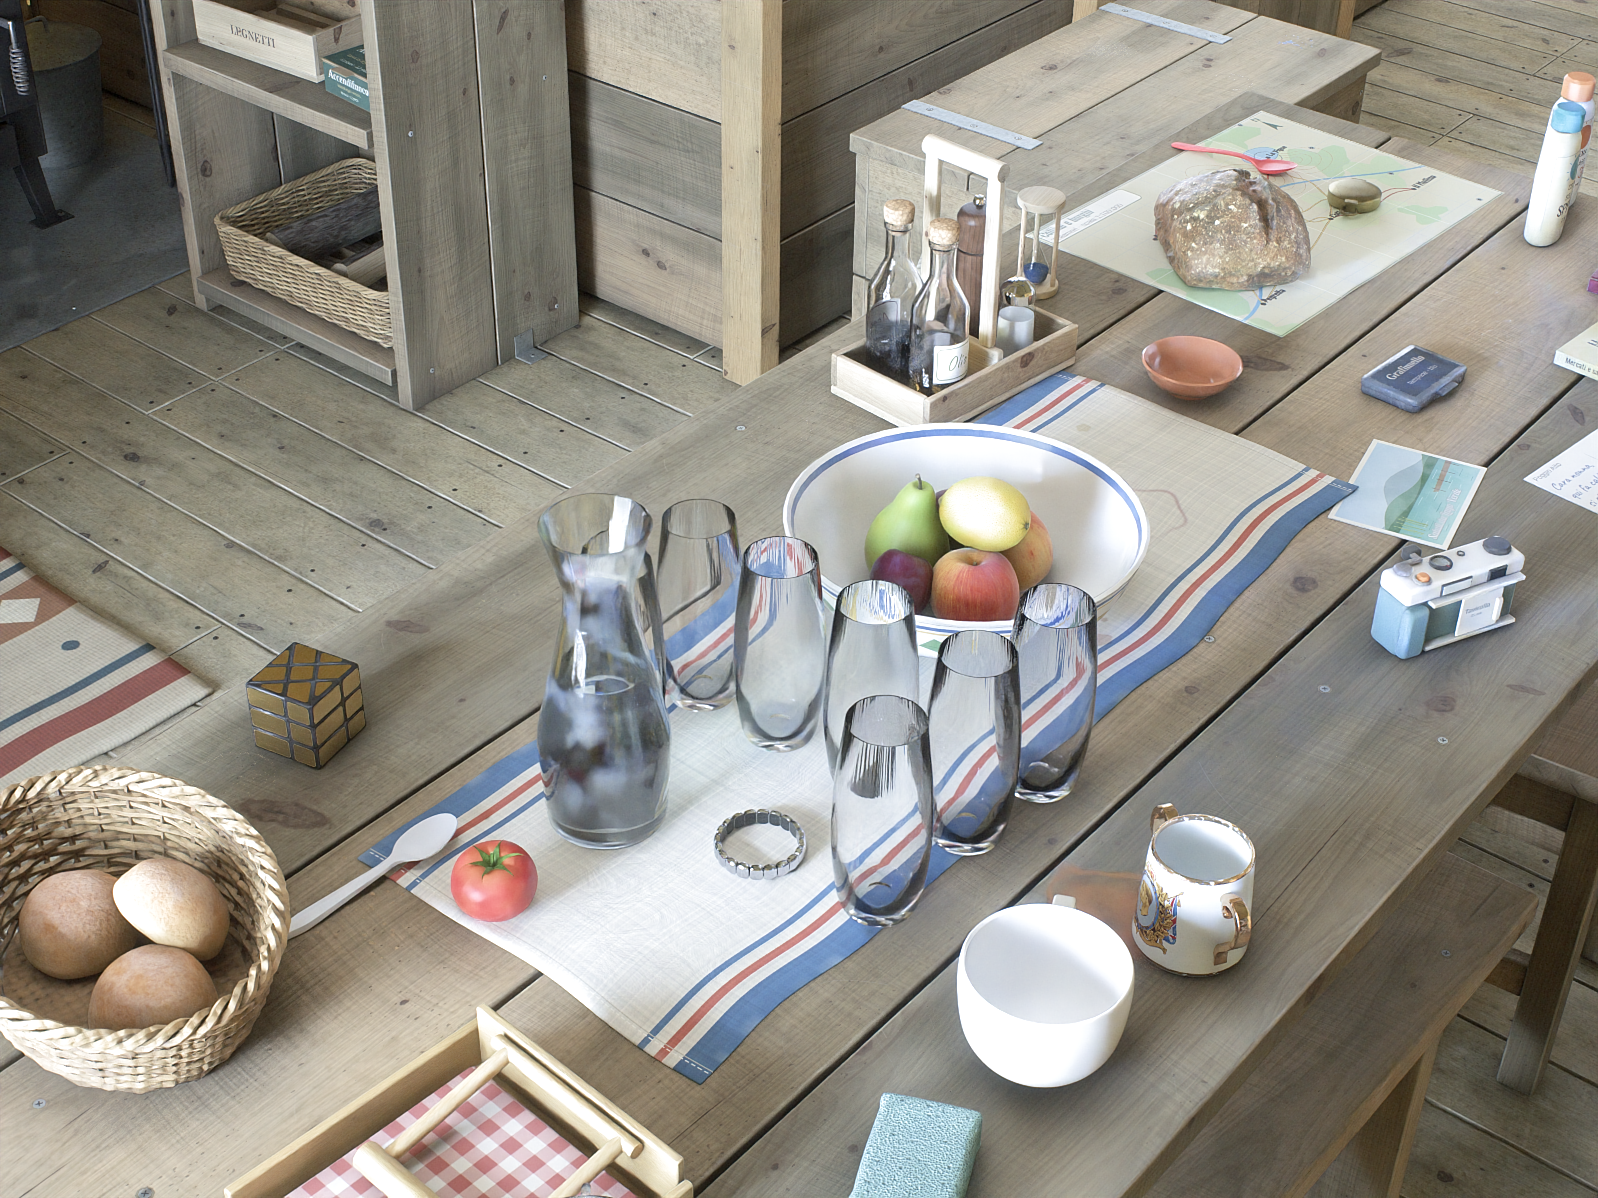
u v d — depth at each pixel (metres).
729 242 3.504
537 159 3.561
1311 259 2.361
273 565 3.218
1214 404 2.116
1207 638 1.814
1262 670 1.787
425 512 3.325
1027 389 2.131
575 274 3.741
